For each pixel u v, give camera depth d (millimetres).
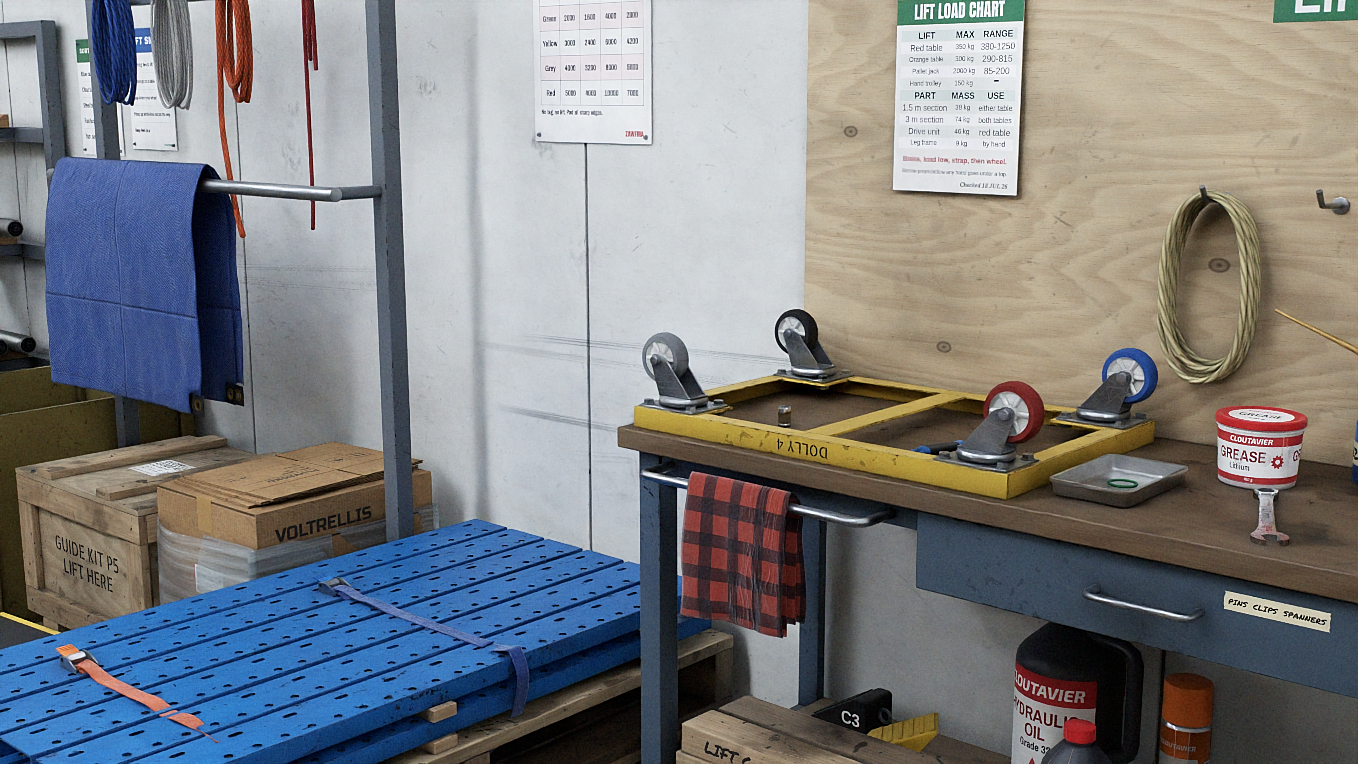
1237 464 1816
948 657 2395
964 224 2239
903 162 2282
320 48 3265
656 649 2210
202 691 2150
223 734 2006
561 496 2953
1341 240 1883
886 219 2330
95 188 3230
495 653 2292
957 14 2185
